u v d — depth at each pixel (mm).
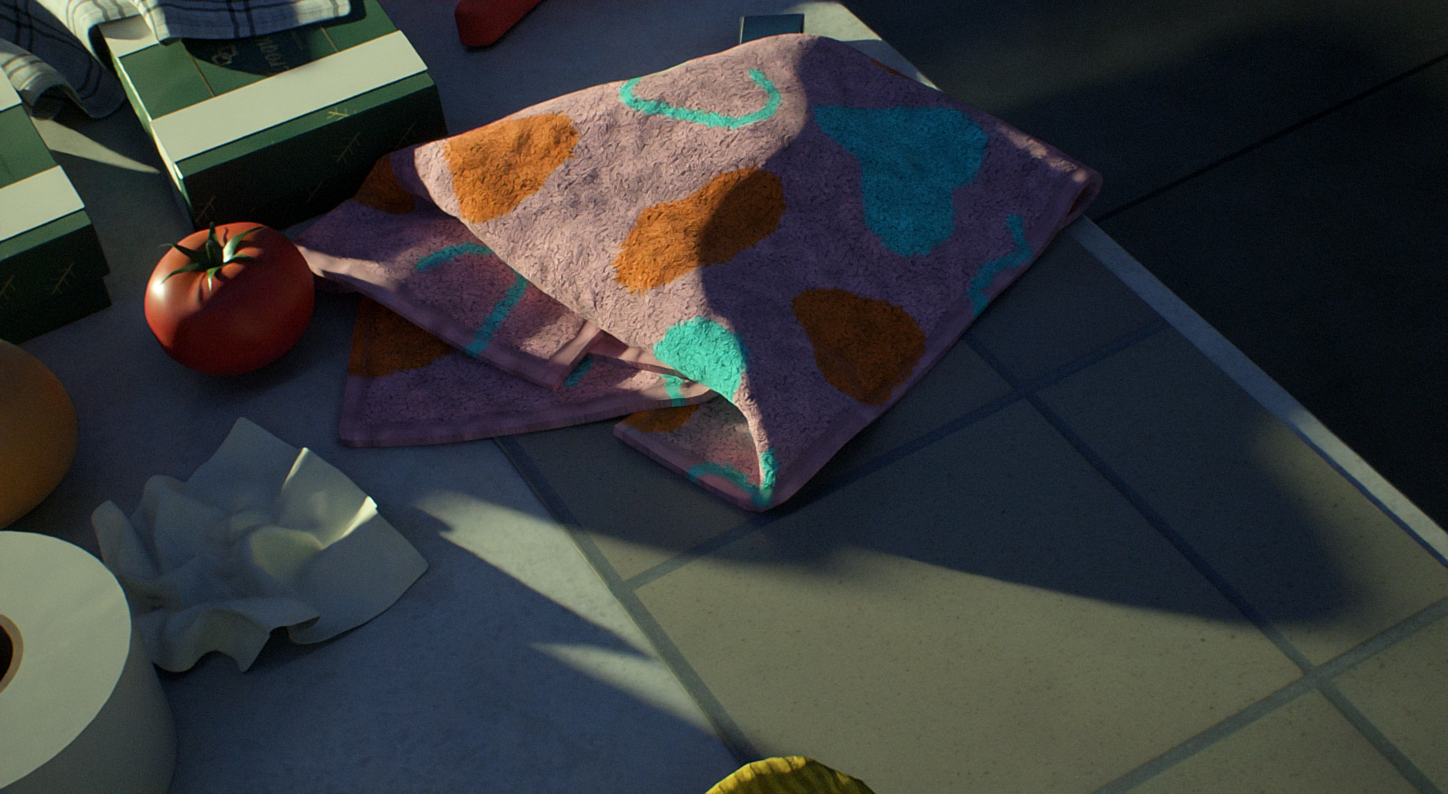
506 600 843
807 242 914
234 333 905
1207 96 2258
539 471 883
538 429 896
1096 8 2370
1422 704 768
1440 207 2117
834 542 843
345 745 807
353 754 804
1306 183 2158
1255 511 831
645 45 1057
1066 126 2251
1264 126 2219
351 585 851
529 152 951
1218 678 784
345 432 905
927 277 912
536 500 875
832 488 861
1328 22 2314
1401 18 2305
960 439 870
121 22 1041
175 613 834
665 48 1054
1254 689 779
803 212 918
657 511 863
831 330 895
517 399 906
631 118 953
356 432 904
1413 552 811
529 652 826
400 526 874
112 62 1048
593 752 793
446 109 1041
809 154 925
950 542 837
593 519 864
